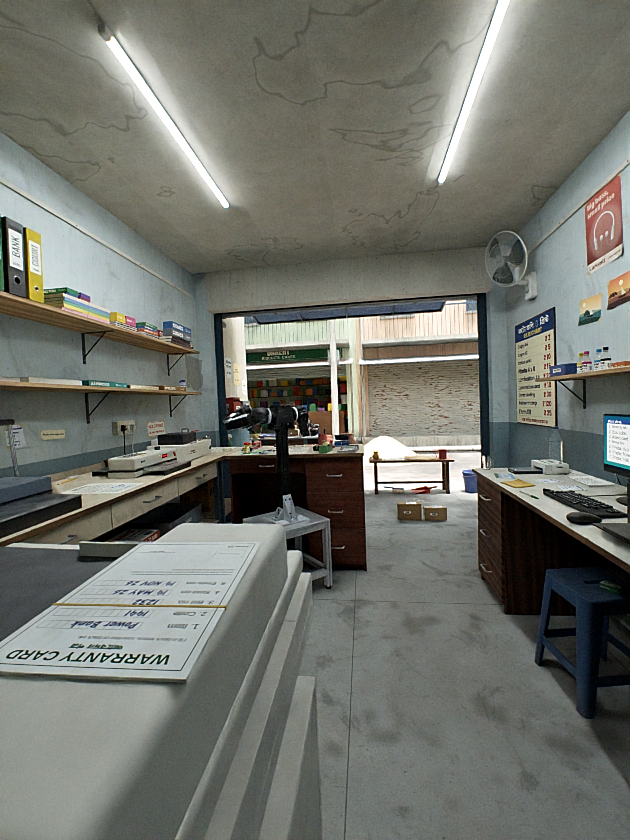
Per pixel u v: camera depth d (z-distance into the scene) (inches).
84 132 65.63
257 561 14.65
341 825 39.34
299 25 48.39
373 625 76.44
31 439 69.21
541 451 105.21
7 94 56.29
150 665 8.52
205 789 8.89
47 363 73.43
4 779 5.88
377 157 76.76
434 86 59.13
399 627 75.33
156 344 101.99
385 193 90.54
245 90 58.62
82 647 9.23
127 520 62.19
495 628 73.31
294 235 111.60
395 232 112.13
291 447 117.23
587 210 78.95
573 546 75.28
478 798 41.40
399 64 54.90
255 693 12.97
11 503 47.57
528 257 108.37
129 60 51.63
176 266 127.94
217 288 138.80
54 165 74.04
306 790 19.80
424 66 55.35
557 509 56.93
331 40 50.72
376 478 185.21
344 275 131.91
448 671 62.19
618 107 63.94
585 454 83.81
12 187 65.73
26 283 58.88
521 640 69.15
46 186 73.91
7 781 5.85
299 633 19.52
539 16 47.75
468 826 38.55
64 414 77.36
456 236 116.26
